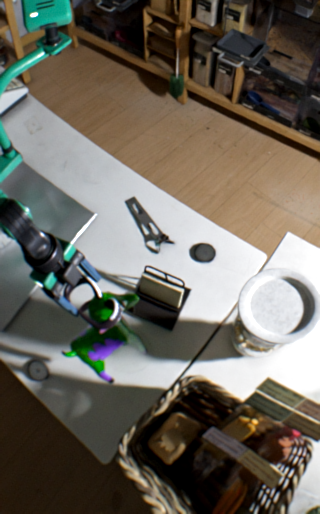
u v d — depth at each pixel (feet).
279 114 6.690
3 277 2.221
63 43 2.554
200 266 2.639
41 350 1.932
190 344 2.213
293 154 6.912
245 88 6.984
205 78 6.876
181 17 6.142
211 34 6.434
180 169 6.410
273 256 2.762
